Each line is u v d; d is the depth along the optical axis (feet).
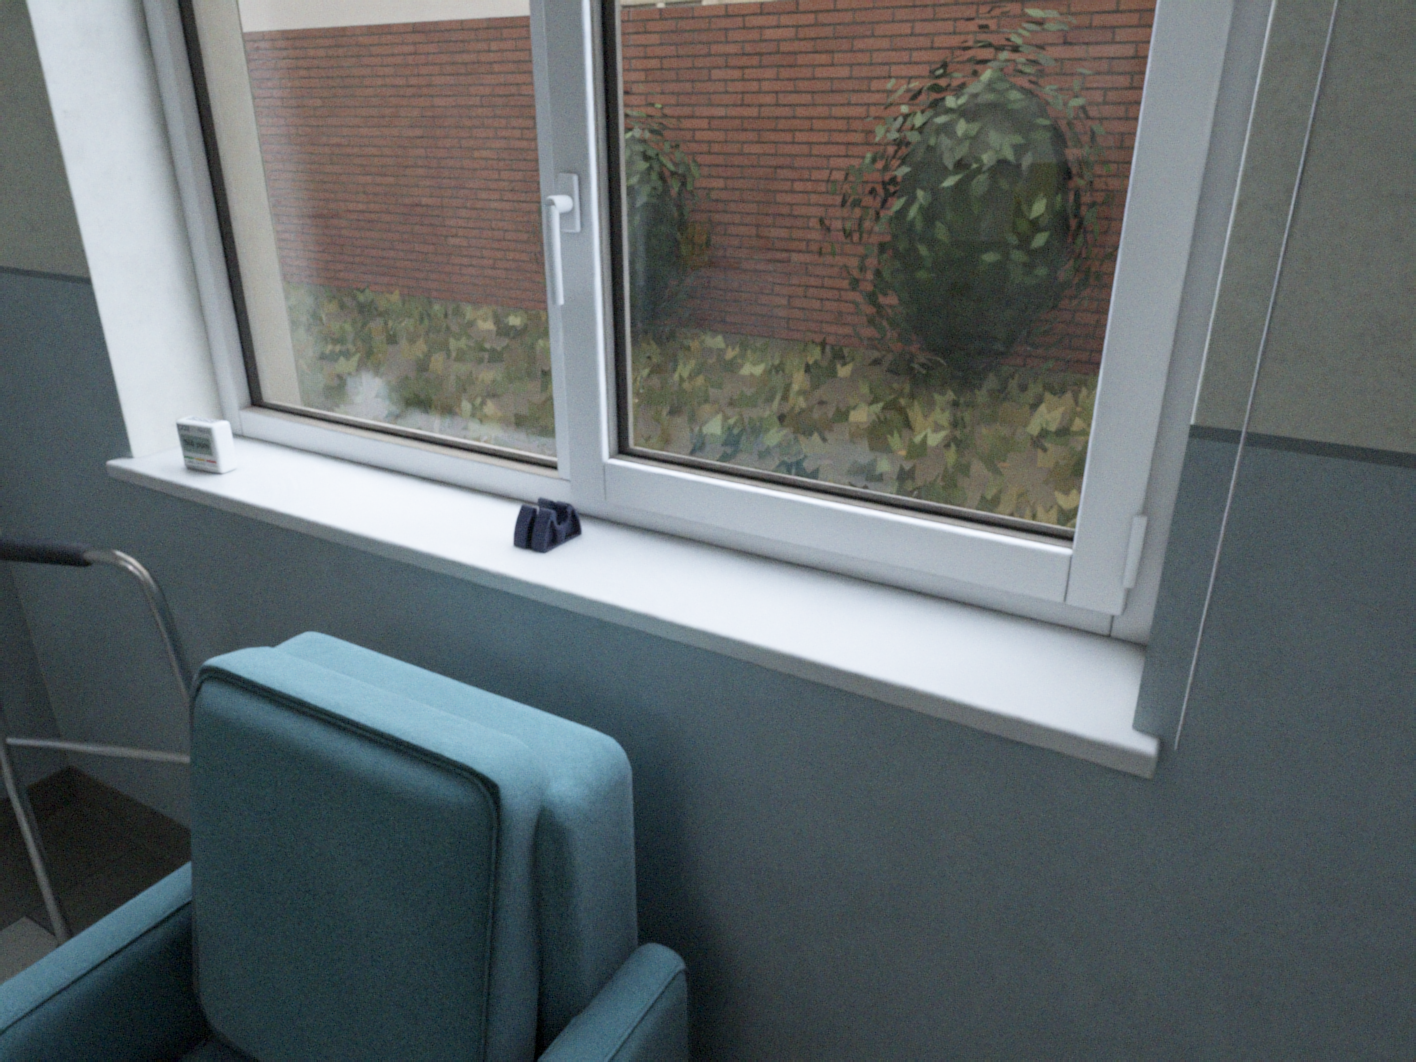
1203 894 3.206
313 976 3.455
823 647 3.617
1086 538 3.522
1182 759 3.091
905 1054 4.114
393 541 4.520
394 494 5.066
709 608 3.902
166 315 5.599
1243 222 2.536
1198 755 3.061
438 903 3.089
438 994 3.176
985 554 3.736
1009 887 3.576
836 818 3.877
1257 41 2.861
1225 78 2.929
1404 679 2.700
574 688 4.387
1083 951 3.509
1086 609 3.684
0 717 5.478
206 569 5.597
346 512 4.841
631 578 4.153
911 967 3.938
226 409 5.966
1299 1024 3.189
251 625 5.555
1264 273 2.550
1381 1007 3.035
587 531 4.617
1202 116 2.928
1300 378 2.588
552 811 3.160
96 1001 3.695
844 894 3.988
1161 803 3.175
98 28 5.009
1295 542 2.723
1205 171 3.032
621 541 4.509
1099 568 3.534
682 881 4.453
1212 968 3.278
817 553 4.196
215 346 5.814
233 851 3.529
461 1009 3.184
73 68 4.947
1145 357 3.226
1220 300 2.621
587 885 3.346
